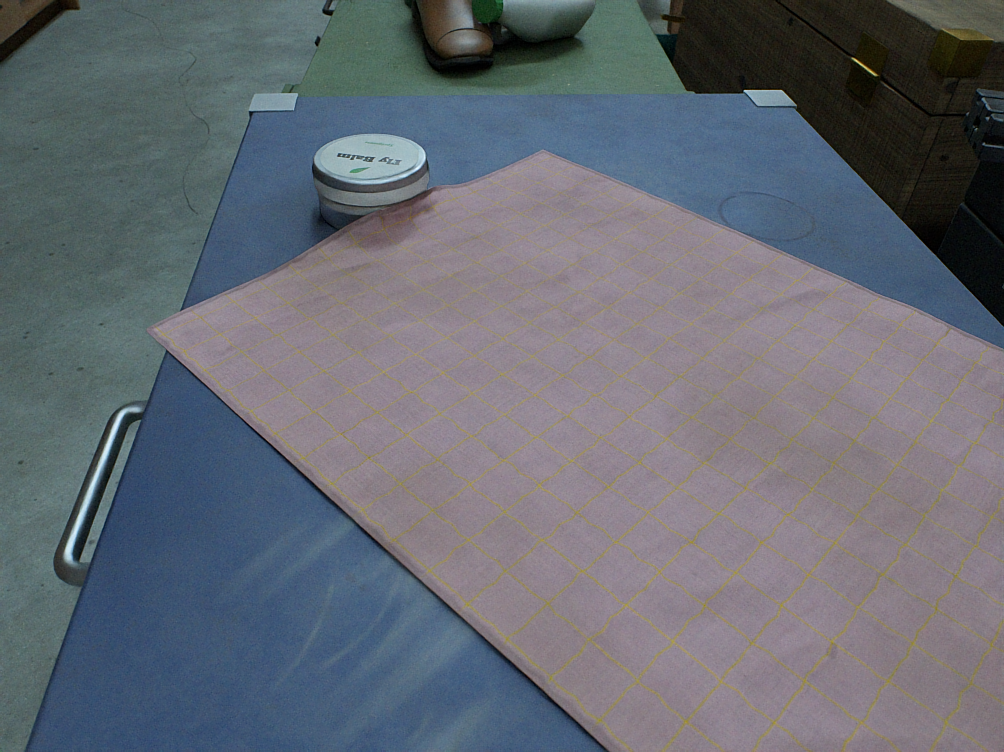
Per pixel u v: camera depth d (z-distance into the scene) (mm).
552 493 378
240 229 560
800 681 308
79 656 309
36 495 1156
